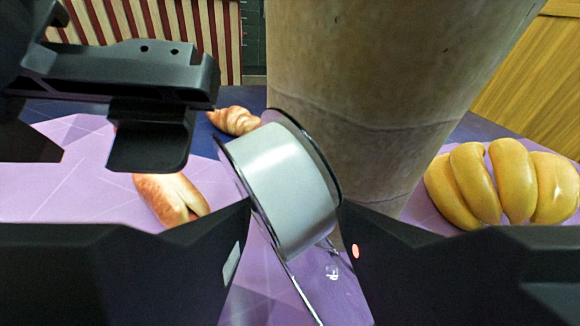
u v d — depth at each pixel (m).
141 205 0.258
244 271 0.209
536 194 0.230
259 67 2.906
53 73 0.076
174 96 0.085
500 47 0.123
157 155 0.090
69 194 0.261
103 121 0.393
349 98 0.139
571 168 0.239
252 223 0.253
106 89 0.086
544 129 0.634
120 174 0.294
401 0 0.103
